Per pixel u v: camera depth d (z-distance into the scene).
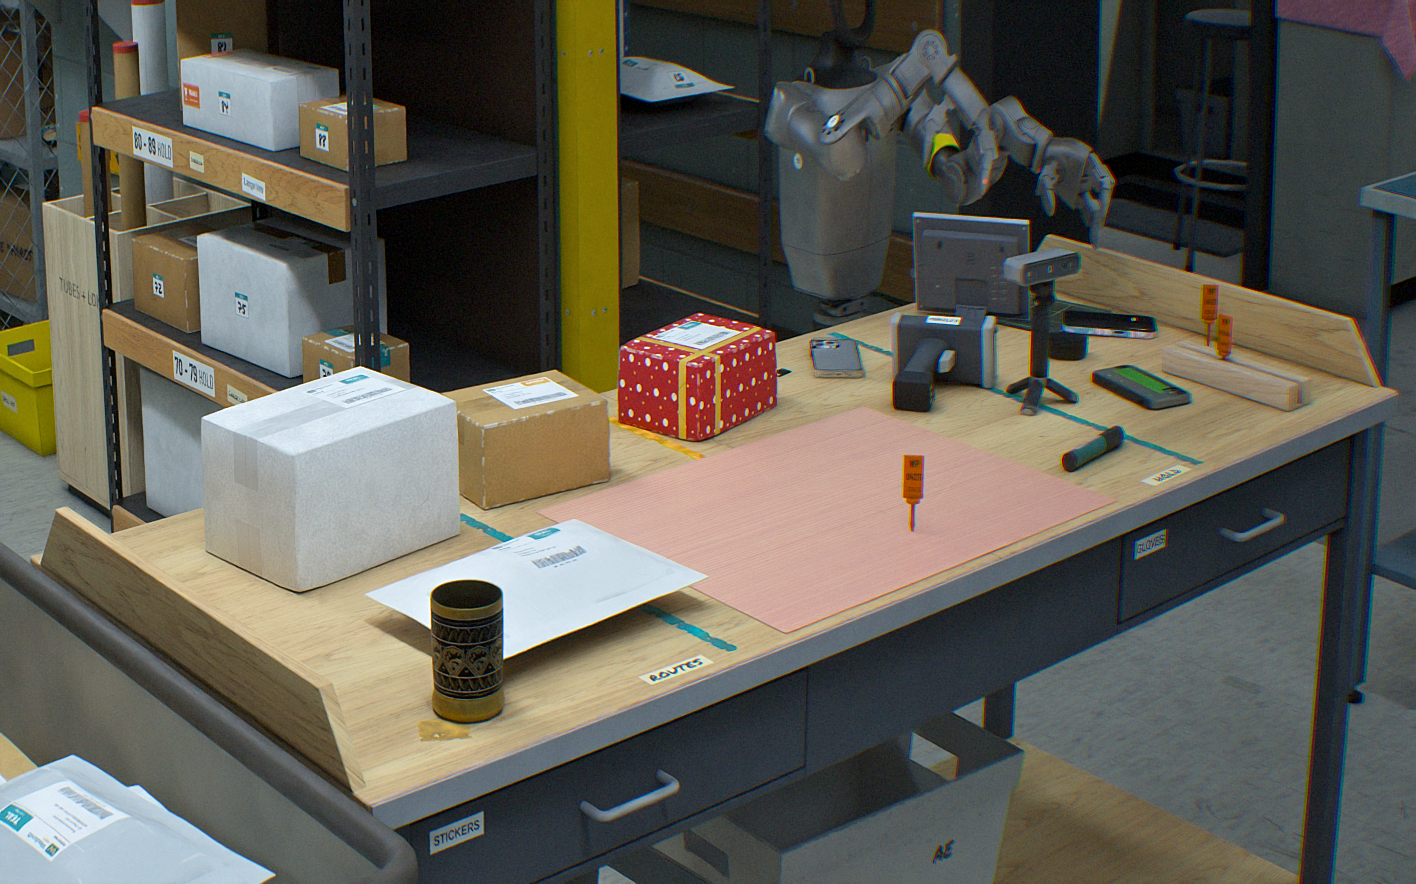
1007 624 2.786
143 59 5.959
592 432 3.005
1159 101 9.168
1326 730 3.258
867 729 2.679
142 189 5.783
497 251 4.947
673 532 2.847
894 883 3.068
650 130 4.853
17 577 2.704
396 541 2.829
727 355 3.156
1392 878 3.823
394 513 2.820
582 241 4.727
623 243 5.421
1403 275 6.814
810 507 2.890
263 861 2.272
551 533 2.662
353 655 2.584
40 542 5.866
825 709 2.634
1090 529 2.780
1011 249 3.490
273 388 4.923
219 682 2.509
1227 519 3.006
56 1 6.704
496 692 2.409
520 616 2.522
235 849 2.321
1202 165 7.610
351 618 2.680
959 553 2.715
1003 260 3.506
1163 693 4.591
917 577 2.659
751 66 6.672
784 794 3.366
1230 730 4.410
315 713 2.328
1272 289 7.142
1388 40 6.508
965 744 3.223
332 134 4.678
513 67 4.797
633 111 5.036
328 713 2.308
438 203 5.121
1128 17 8.455
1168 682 4.635
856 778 3.431
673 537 2.832
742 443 3.131
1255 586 5.039
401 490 2.820
